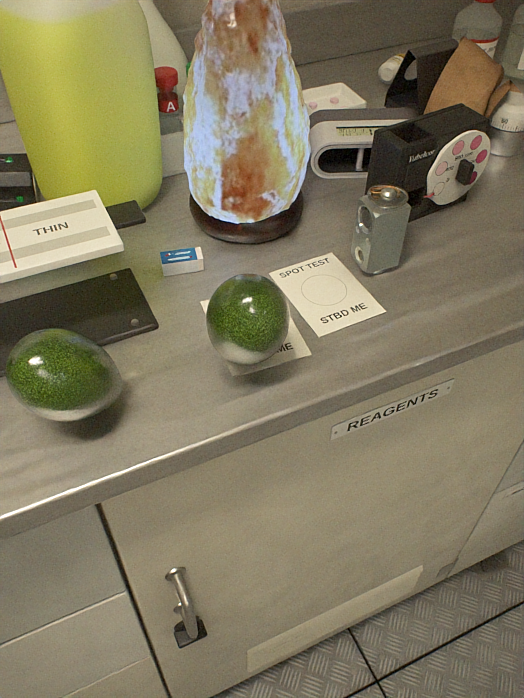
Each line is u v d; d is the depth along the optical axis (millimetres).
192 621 704
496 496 1026
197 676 997
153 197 703
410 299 616
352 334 583
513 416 816
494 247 672
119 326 576
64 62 532
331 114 765
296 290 620
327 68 961
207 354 564
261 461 612
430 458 792
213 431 508
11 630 628
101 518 596
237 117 561
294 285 625
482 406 751
